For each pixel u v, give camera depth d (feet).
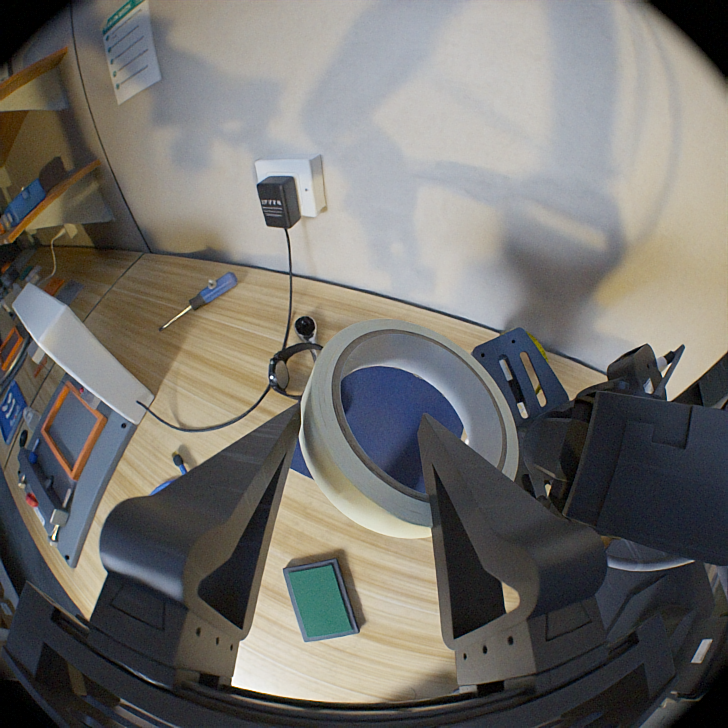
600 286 0.948
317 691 0.608
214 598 0.195
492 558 0.167
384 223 1.195
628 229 0.690
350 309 1.479
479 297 1.323
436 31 0.435
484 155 0.776
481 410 0.458
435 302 1.469
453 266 1.244
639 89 0.257
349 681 0.636
